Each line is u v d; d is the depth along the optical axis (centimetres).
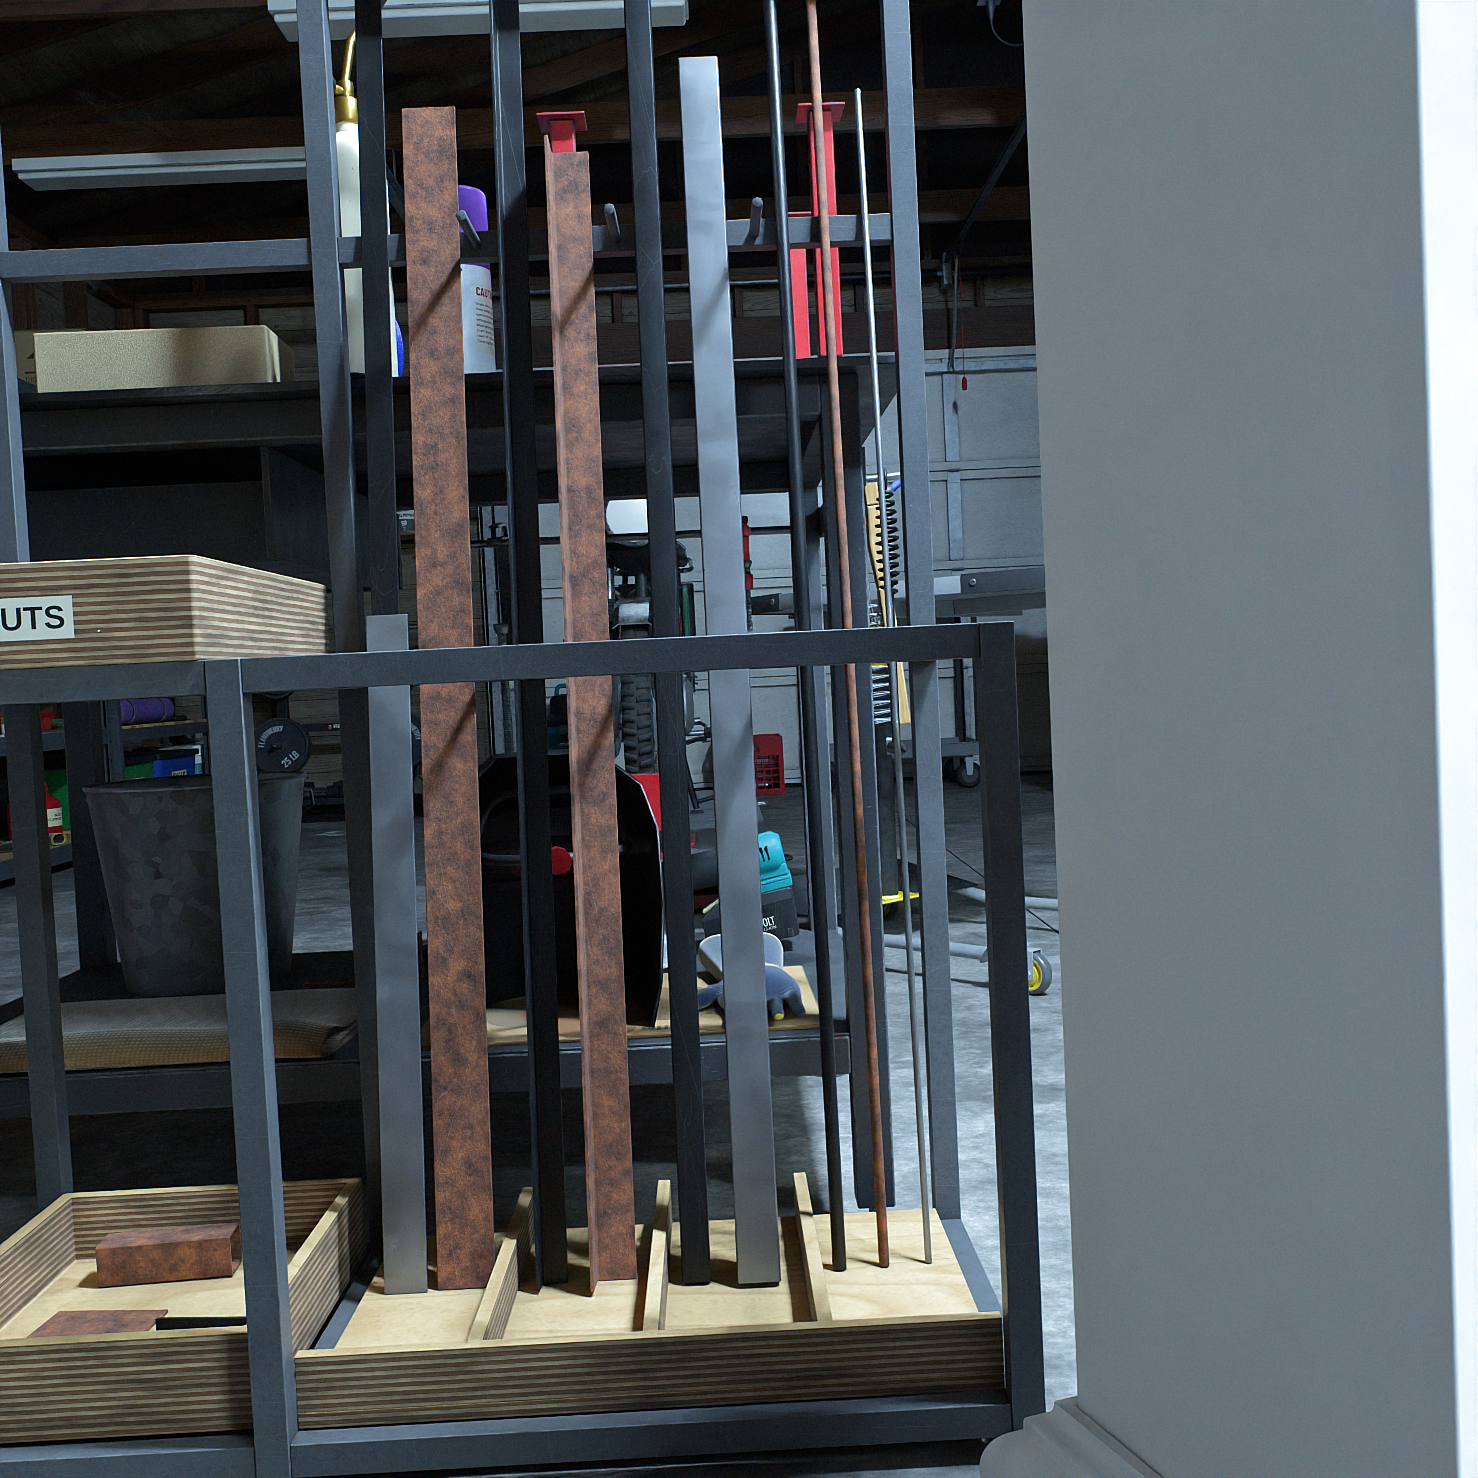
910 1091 208.6
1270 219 67.0
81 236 682.6
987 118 568.0
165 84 570.2
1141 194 75.8
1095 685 82.4
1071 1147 87.7
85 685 107.1
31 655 106.7
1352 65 61.8
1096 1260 85.9
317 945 353.2
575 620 139.4
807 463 188.2
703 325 138.6
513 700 754.8
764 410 152.1
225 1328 112.6
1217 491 71.6
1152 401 76.0
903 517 146.2
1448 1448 61.4
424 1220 133.6
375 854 136.7
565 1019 166.0
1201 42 70.7
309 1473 109.8
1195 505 73.2
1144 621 77.8
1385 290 60.8
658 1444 110.2
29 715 144.1
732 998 132.8
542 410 151.7
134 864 189.9
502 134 143.7
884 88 144.6
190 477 202.1
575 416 141.2
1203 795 74.0
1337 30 62.5
